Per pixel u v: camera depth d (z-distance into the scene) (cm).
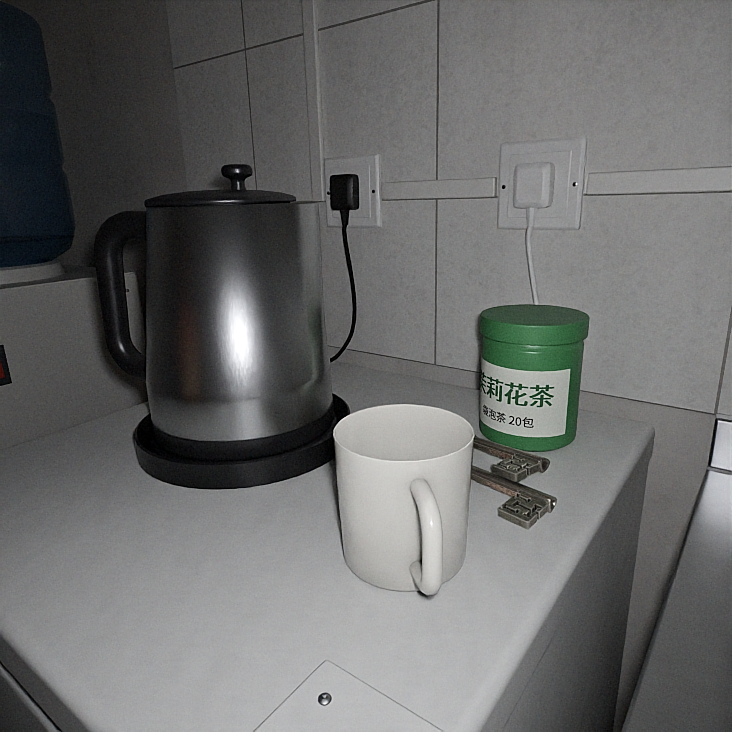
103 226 47.2
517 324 43.2
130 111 94.4
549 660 32.0
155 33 85.8
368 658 26.0
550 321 43.8
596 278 54.6
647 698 28.5
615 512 40.8
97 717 23.6
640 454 46.5
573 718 41.0
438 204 63.0
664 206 49.6
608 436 48.8
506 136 56.5
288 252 41.4
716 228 47.6
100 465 46.1
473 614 28.6
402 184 64.2
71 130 107.2
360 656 26.2
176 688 24.7
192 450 42.4
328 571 32.2
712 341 49.9
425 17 58.5
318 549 34.2
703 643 31.9
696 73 45.8
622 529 45.8
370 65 63.8
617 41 48.6
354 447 34.3
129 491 41.8
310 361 44.0
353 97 66.2
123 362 50.7
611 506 39.3
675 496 56.0
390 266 69.0
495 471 40.4
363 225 68.9
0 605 30.2
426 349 68.9
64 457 47.7
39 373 85.7
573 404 45.8
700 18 44.8
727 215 46.9
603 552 40.5
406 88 61.8
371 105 65.0
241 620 28.6
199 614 29.1
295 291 42.2
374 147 66.2
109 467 45.7
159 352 42.1
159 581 31.7
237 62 76.0
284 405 42.6
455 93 58.6
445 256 64.1
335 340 77.8
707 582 36.8
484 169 58.7
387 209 67.2
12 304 81.2
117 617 29.1
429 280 66.1
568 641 35.4
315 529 36.3
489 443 44.3
